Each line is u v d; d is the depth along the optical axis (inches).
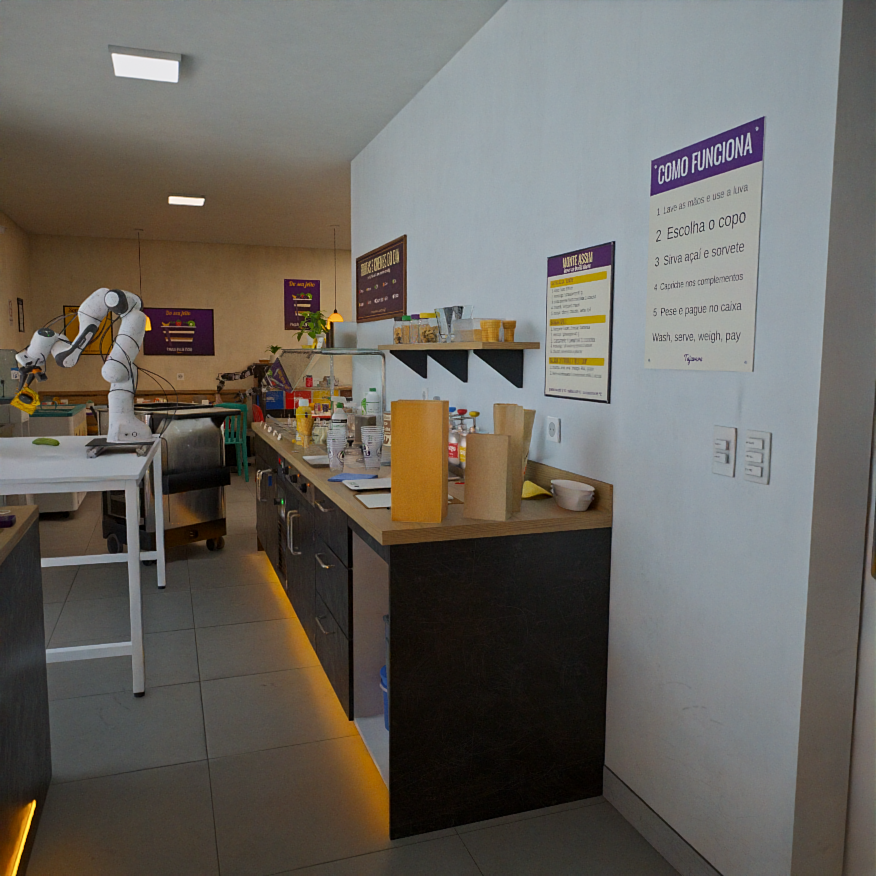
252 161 210.46
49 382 350.49
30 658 86.70
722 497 72.96
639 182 83.99
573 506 92.40
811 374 62.42
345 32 125.37
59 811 91.03
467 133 130.33
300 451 147.04
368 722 103.67
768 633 67.86
